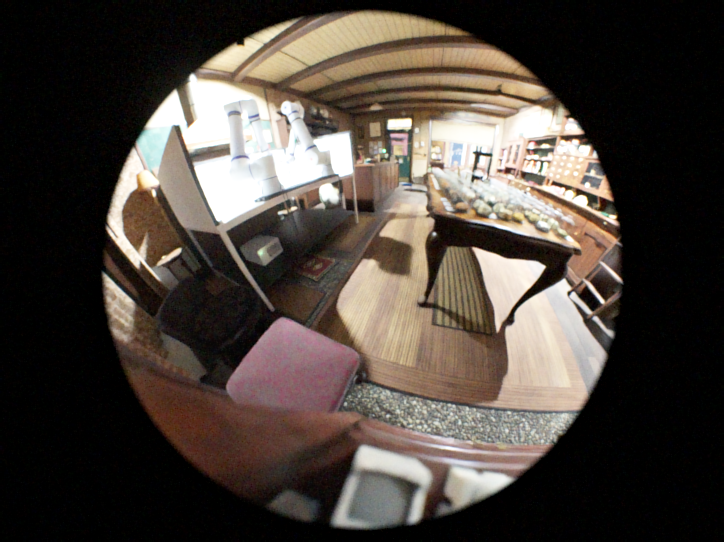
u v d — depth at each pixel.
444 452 0.257
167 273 1.269
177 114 0.790
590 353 0.506
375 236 2.102
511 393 0.563
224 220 0.731
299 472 0.141
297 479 0.131
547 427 0.346
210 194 1.283
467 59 1.076
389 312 1.152
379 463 0.123
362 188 2.656
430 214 0.726
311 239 1.699
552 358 0.616
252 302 0.761
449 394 0.659
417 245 1.864
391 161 3.420
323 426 0.146
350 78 2.010
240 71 0.999
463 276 1.376
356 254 1.797
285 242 1.709
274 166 0.903
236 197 1.609
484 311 1.044
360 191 2.708
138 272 0.734
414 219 2.523
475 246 0.706
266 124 2.028
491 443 0.392
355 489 0.101
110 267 0.488
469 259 1.578
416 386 0.727
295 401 0.385
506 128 2.884
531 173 2.197
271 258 1.429
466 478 0.092
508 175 3.031
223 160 1.278
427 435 0.478
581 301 0.866
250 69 1.030
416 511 0.068
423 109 3.701
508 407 0.512
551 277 0.569
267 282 1.175
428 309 1.138
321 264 1.683
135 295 0.713
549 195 1.410
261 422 0.074
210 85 0.918
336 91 2.549
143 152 0.654
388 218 2.598
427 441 0.309
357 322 1.103
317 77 1.822
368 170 2.399
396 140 4.817
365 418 0.519
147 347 0.300
